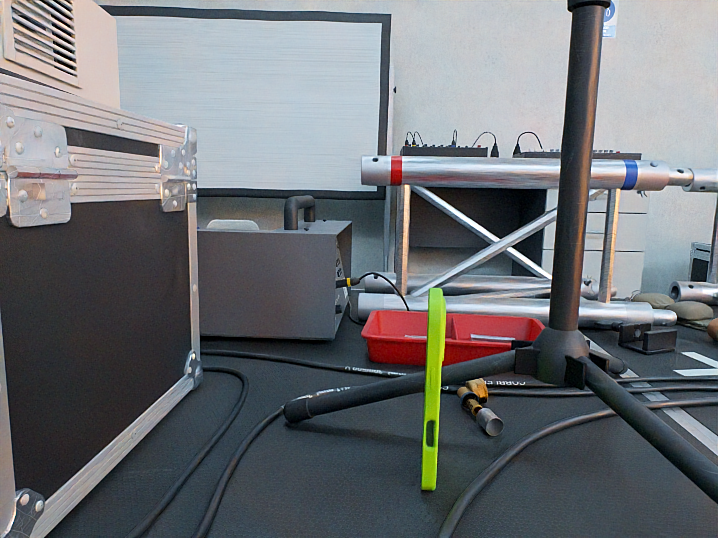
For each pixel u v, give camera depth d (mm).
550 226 2212
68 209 354
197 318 604
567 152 446
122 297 435
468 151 2207
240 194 2536
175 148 526
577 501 405
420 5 2726
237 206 2943
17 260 311
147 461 450
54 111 338
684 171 862
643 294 1033
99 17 534
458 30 2733
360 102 2477
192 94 2456
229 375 657
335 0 2748
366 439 497
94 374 397
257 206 2936
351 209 2906
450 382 491
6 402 303
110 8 2392
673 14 2658
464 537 360
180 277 555
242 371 672
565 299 460
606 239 890
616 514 389
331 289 765
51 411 347
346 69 2454
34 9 407
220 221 2962
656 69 2701
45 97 329
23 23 395
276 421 532
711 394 627
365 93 2471
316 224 942
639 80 2714
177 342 552
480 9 2711
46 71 426
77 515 375
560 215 456
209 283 775
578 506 398
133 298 454
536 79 2744
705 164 2755
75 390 373
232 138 2490
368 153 2517
